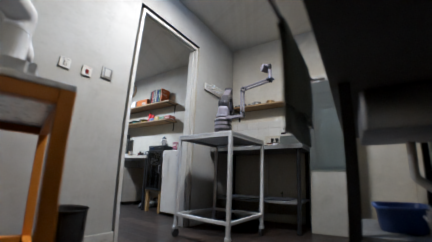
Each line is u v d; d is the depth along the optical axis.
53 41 1.288
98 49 1.551
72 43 1.390
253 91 3.127
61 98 0.501
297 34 2.936
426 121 0.662
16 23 0.558
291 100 0.384
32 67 0.563
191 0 2.415
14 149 1.079
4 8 0.526
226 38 3.121
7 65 0.518
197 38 2.657
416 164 0.808
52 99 0.488
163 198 2.799
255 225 2.368
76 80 1.400
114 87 1.646
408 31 0.450
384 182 2.075
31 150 1.146
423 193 1.722
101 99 1.546
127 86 1.750
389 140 0.946
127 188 3.481
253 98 3.104
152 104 3.888
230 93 2.395
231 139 1.683
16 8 0.540
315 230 2.014
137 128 4.352
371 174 2.154
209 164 2.629
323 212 2.014
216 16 2.671
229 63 3.316
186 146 2.370
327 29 0.470
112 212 1.528
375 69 0.629
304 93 0.459
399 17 0.411
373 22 0.433
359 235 0.615
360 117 0.849
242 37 3.081
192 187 2.323
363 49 0.533
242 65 3.322
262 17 2.649
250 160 2.930
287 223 2.477
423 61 0.563
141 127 4.290
